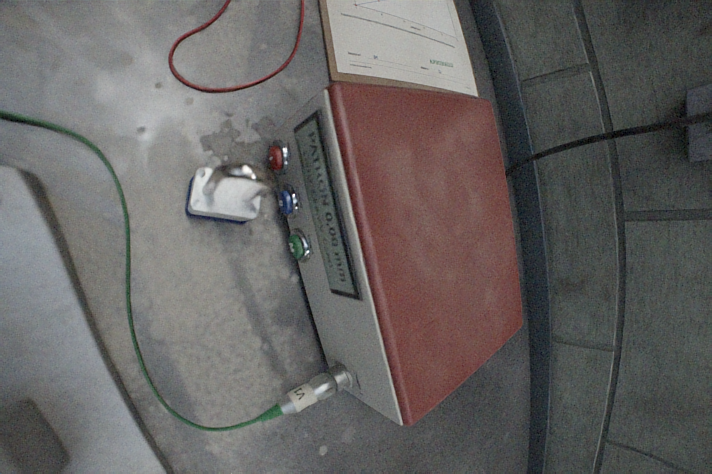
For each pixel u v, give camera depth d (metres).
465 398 0.368
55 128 0.118
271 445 0.206
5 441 0.097
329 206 0.153
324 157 0.145
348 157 0.140
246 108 0.193
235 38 0.180
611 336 0.378
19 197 0.106
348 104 0.138
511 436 0.471
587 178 0.356
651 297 0.322
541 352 0.468
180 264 0.170
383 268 0.154
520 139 0.402
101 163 0.133
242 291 0.197
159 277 0.161
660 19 0.235
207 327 0.181
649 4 0.238
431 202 0.176
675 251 0.287
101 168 0.133
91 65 0.127
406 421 0.169
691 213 0.265
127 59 0.136
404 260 0.163
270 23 0.196
